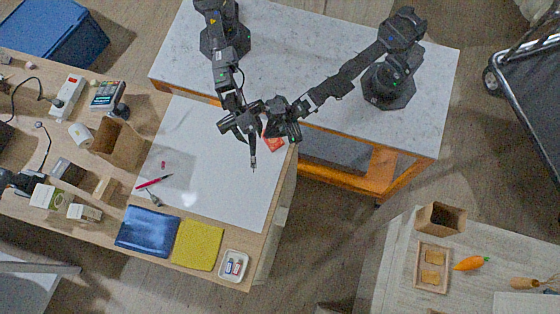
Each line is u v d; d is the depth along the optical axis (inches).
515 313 24.42
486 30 105.80
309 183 93.12
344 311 84.04
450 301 50.86
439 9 107.91
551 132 84.54
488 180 93.18
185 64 60.16
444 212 51.54
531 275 51.80
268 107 39.43
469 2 108.56
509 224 90.02
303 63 60.14
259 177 56.06
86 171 56.39
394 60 51.91
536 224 90.00
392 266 58.02
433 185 92.86
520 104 86.56
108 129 53.00
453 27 106.13
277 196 55.34
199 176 56.14
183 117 58.93
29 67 60.86
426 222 48.57
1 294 77.22
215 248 52.89
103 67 102.80
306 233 89.56
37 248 88.77
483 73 98.74
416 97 58.32
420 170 61.47
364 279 76.99
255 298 85.36
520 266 52.15
